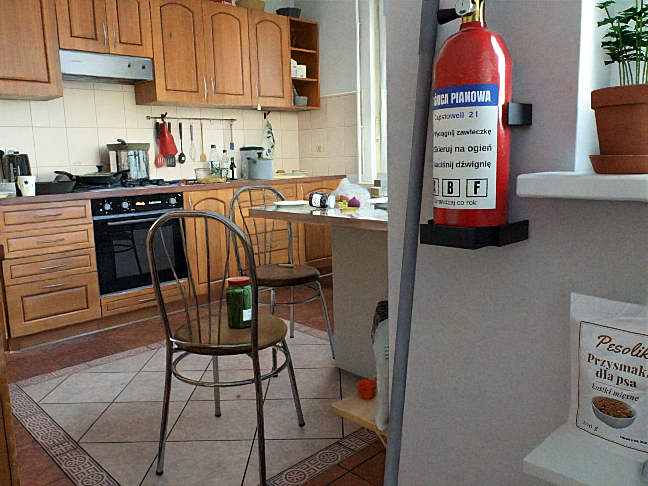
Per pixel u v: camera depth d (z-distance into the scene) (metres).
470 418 0.937
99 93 3.668
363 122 4.376
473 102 0.733
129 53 3.471
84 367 2.735
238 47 4.042
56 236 3.018
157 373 2.631
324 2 4.514
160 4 3.586
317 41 4.586
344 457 1.856
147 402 2.320
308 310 3.619
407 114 0.950
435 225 0.780
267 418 2.148
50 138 3.479
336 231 2.504
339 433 2.016
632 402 0.679
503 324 0.869
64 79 3.499
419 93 0.875
